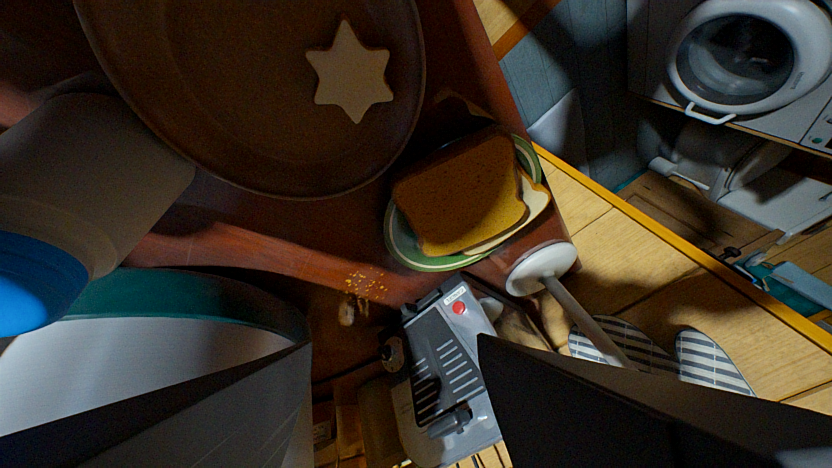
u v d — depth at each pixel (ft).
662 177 6.040
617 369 0.170
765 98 2.782
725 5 2.512
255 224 0.669
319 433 1.529
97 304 0.490
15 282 0.242
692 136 5.722
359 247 0.853
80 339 0.449
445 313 1.056
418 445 0.915
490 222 0.780
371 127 0.583
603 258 1.612
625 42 3.891
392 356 1.095
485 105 0.652
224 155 0.497
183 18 0.381
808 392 1.006
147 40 0.374
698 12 2.735
